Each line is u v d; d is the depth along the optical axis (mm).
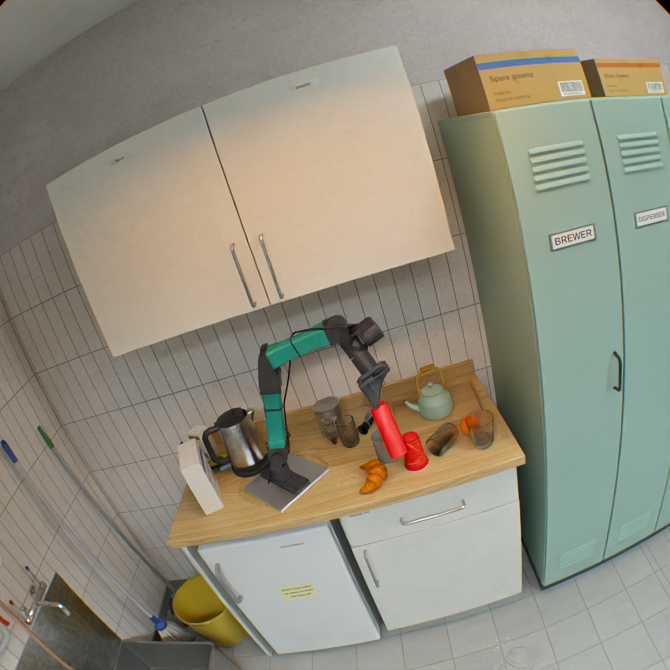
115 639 1601
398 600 1560
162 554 2183
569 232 1028
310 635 1655
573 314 1114
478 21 1272
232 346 1732
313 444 1689
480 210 1306
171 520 2080
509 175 987
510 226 1093
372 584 1514
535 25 1259
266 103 1119
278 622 1614
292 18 1281
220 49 1318
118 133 1414
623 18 1193
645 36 1213
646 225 1013
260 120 1137
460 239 1586
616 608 1364
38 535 1453
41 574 1364
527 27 1266
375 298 1667
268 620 1609
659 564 1426
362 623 1622
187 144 1154
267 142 1160
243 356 1748
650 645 1129
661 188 971
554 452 1284
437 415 1562
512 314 1302
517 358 1370
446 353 1754
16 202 1481
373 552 1445
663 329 1133
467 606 1602
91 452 1927
